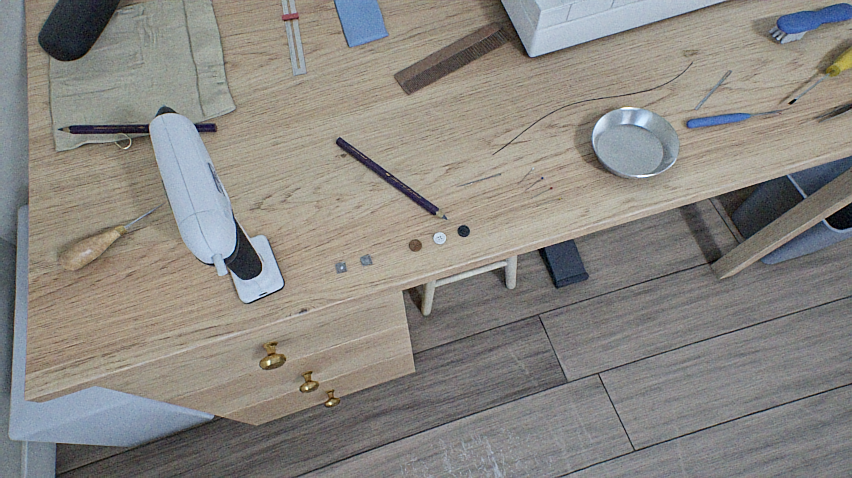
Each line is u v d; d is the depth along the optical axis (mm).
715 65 672
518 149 626
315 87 674
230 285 557
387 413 1210
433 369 1251
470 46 696
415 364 1257
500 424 1195
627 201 591
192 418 1145
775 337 1272
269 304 547
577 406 1209
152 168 624
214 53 694
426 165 619
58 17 669
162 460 1182
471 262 564
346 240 578
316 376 900
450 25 716
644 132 624
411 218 588
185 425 1181
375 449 1178
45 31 663
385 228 583
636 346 1267
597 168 611
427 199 599
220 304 548
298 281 557
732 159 612
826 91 649
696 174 604
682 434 1182
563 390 1225
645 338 1275
